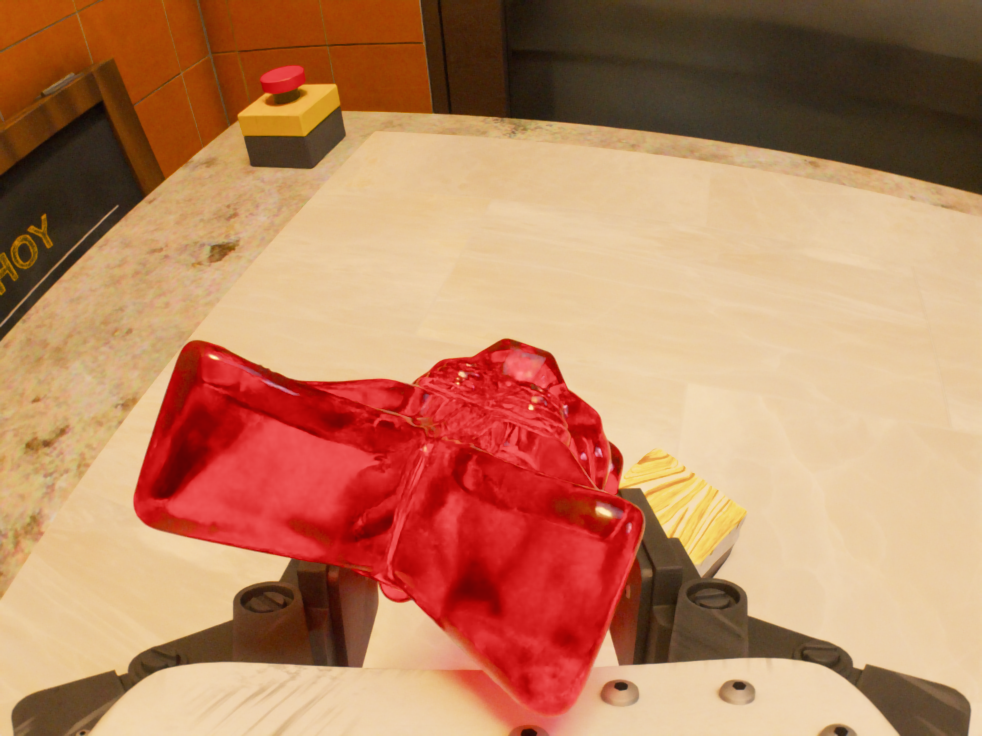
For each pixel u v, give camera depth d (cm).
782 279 42.0
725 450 32.8
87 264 50.2
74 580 29.4
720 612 10.2
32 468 34.9
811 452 32.2
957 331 37.5
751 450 32.6
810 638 10.1
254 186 56.0
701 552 25.1
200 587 29.1
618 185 51.2
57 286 48.4
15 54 56.3
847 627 25.4
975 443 31.3
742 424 33.9
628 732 6.5
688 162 53.5
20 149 56.0
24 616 27.8
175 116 84.2
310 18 80.1
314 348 40.2
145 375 39.9
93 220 67.9
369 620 14.4
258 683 7.6
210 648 10.1
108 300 46.1
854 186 50.7
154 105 79.6
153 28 75.1
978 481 29.6
